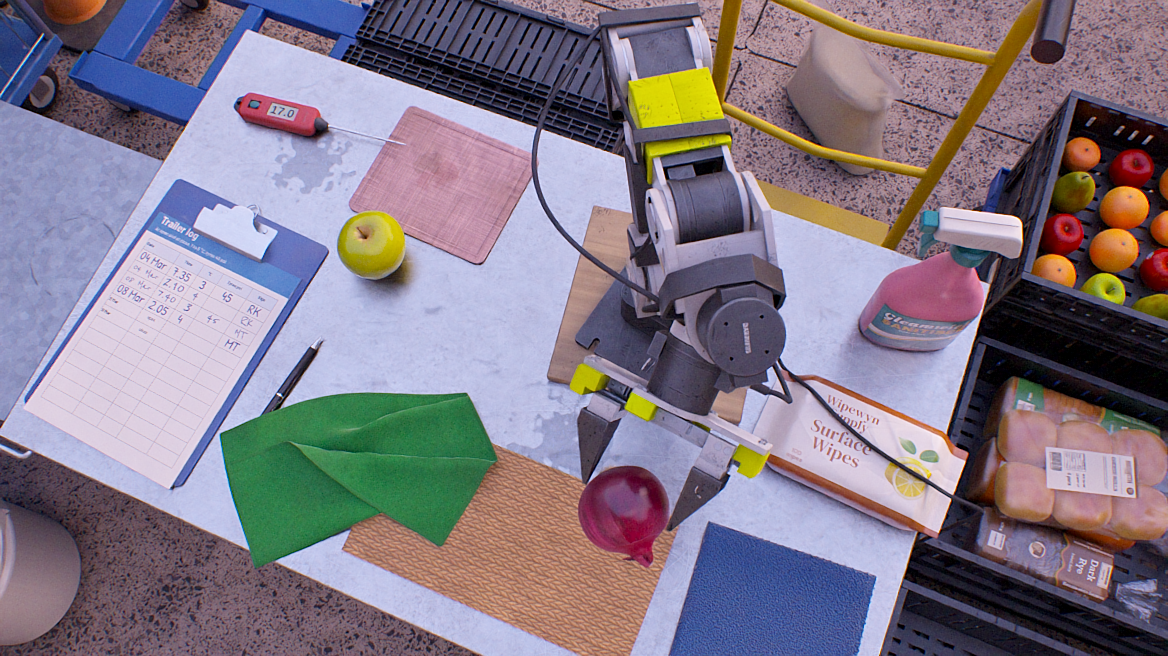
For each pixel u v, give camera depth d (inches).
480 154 46.98
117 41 85.87
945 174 85.15
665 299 27.76
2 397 55.86
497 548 40.46
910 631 68.69
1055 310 63.08
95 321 44.72
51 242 59.22
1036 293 62.81
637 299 38.85
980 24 90.39
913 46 47.20
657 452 41.77
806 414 39.95
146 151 89.35
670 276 27.43
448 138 47.36
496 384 43.12
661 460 41.64
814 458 39.36
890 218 83.90
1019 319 66.02
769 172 85.91
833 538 40.21
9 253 59.08
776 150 86.64
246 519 41.39
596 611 39.43
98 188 60.39
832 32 80.10
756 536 40.38
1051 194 63.04
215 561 76.13
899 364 42.67
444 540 40.61
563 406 42.64
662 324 40.37
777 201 84.62
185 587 75.52
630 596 39.58
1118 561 66.57
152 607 75.09
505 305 44.40
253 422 42.47
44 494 78.54
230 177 47.31
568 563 40.13
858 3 91.73
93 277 45.76
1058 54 36.82
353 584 40.37
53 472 79.15
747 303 26.24
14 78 84.00
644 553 30.50
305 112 47.54
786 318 43.62
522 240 45.49
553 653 39.11
